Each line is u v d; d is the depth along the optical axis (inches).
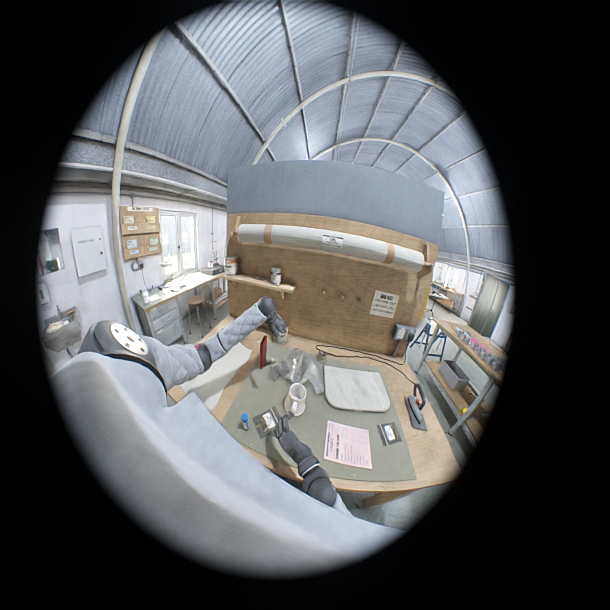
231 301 45.28
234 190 36.07
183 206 80.99
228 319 44.88
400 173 158.84
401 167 142.85
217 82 35.72
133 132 25.01
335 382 24.70
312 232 27.10
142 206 52.46
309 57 39.40
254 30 20.87
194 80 28.63
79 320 25.02
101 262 33.90
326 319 35.54
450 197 96.50
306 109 80.87
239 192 35.76
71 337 19.16
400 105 60.63
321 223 29.97
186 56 18.78
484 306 48.74
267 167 31.36
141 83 15.54
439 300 162.20
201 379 23.49
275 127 85.36
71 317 21.57
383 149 134.11
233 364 28.60
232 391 22.67
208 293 113.11
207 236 111.93
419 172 123.49
